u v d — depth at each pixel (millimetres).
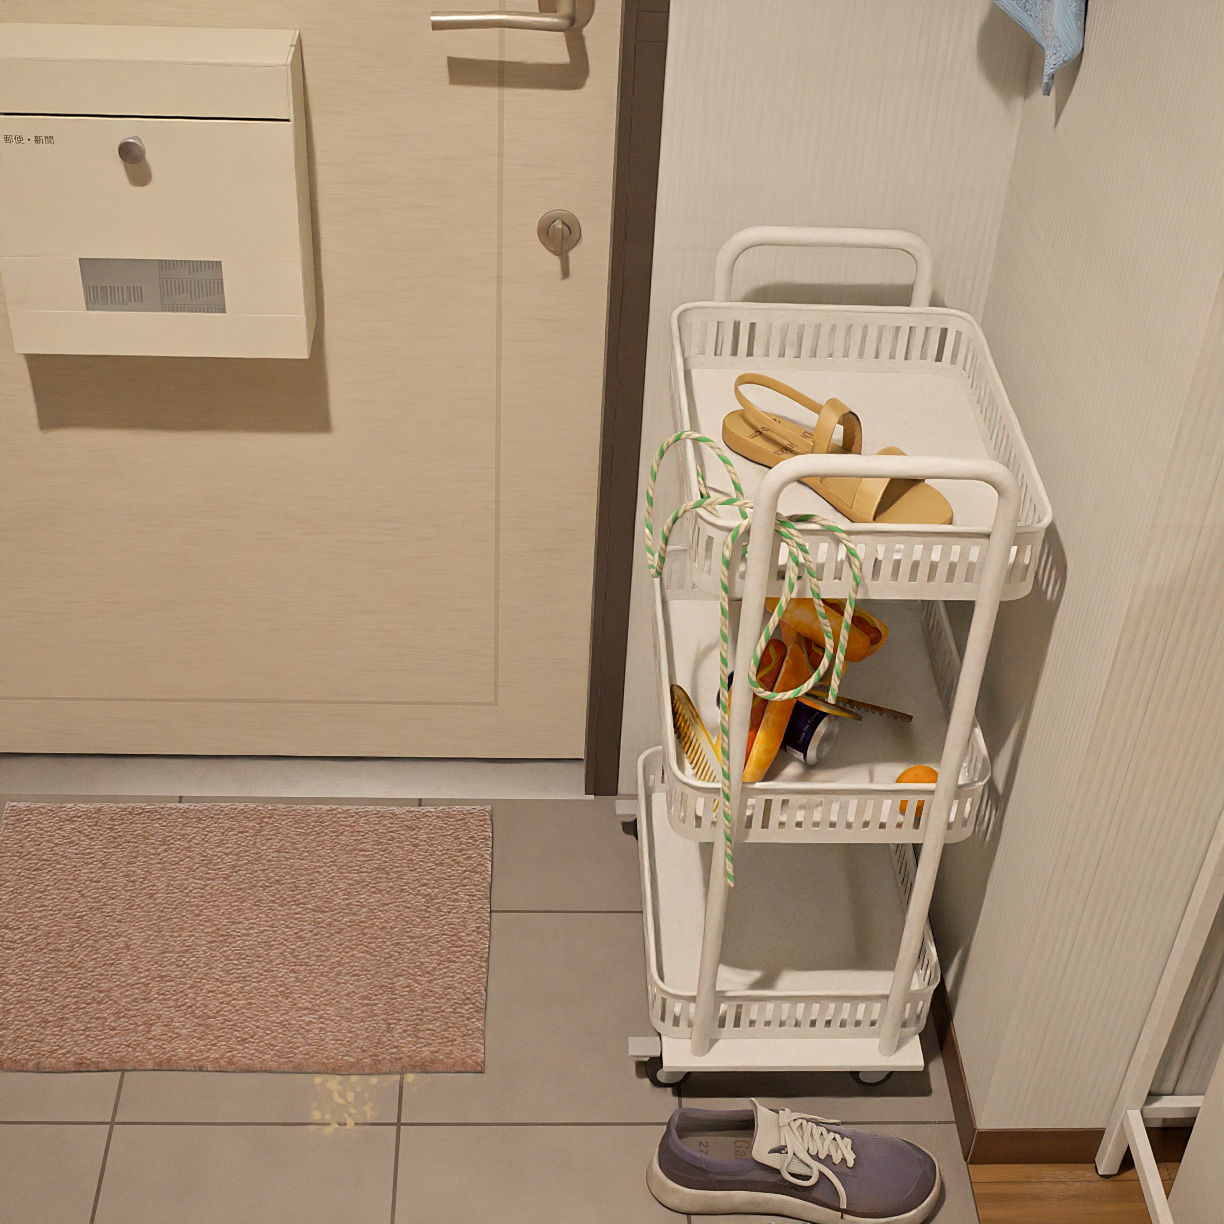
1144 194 1400
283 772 2297
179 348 1835
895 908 2059
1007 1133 1857
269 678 2233
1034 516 1688
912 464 1431
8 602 2144
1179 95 1326
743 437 1686
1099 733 1512
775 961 1989
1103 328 1495
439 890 2145
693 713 1797
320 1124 1893
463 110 1782
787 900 2061
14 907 2091
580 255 1886
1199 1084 1824
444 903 2129
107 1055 1935
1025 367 1724
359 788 2283
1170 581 1412
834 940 2017
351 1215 1810
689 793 1684
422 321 1928
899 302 1872
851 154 1767
